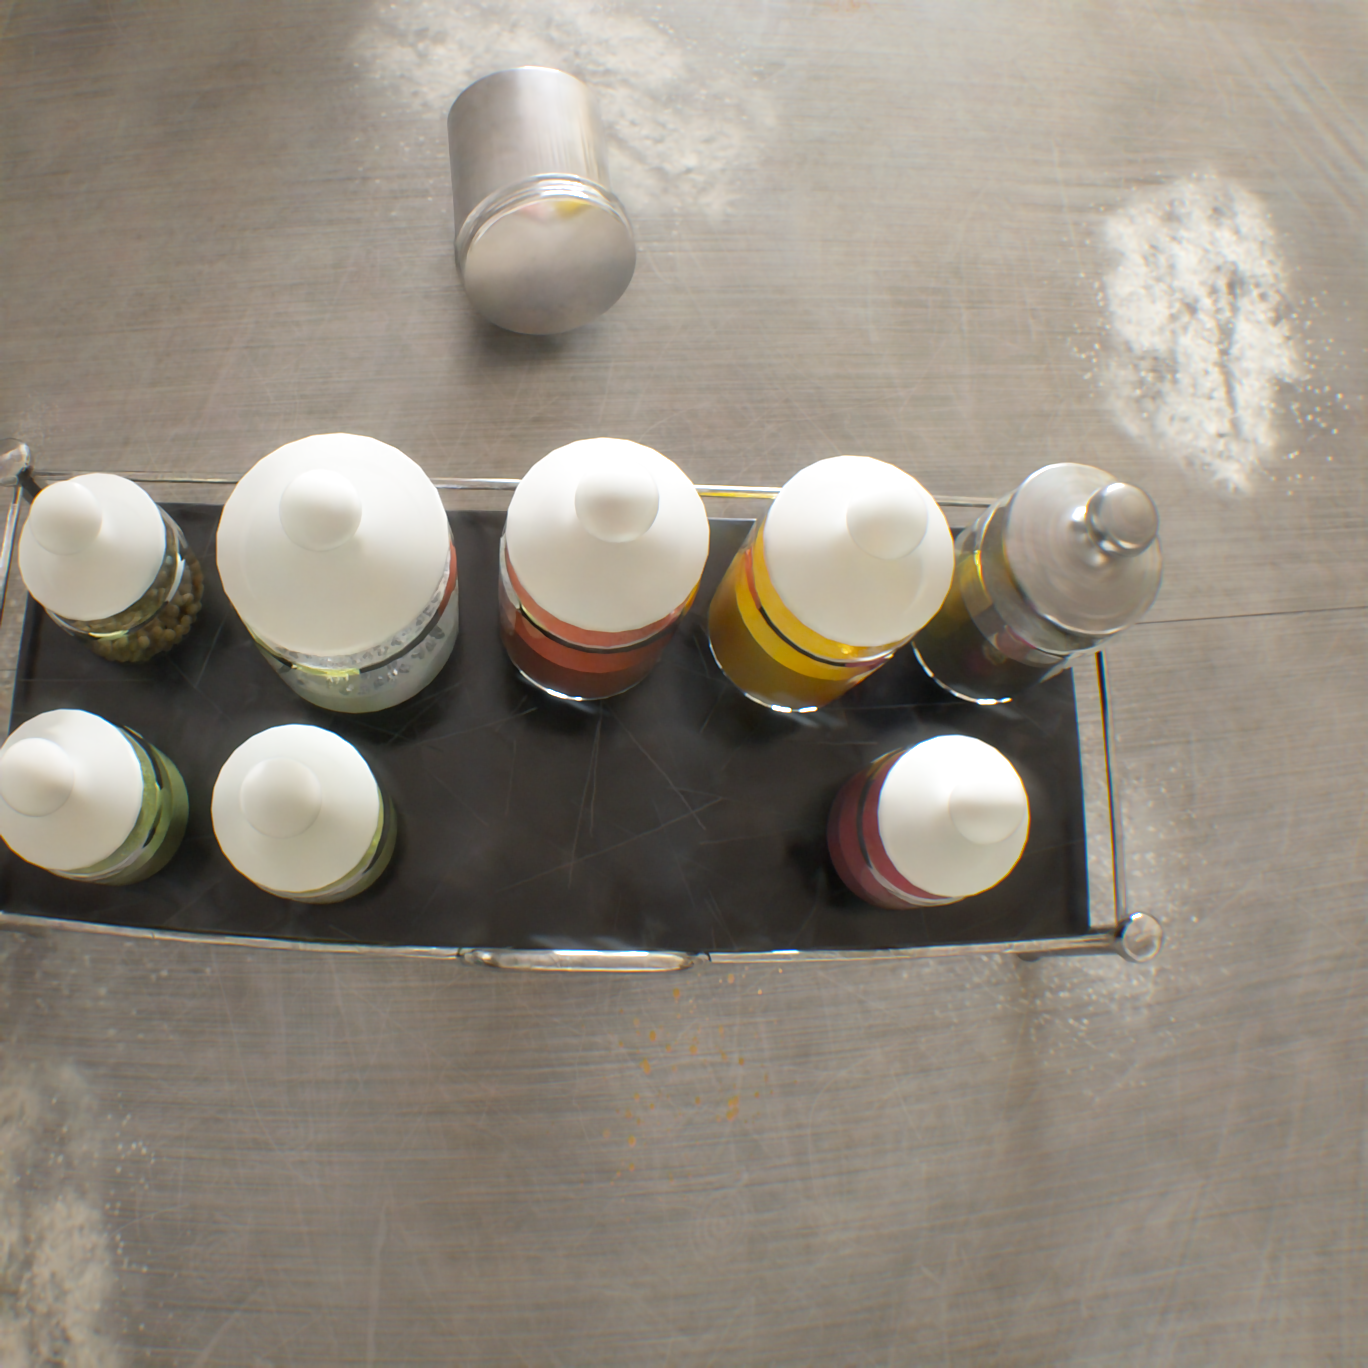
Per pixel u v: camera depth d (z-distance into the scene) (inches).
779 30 26.31
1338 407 22.67
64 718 15.39
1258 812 19.66
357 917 17.15
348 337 23.48
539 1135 18.29
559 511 14.70
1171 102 25.73
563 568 14.49
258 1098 18.57
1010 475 22.20
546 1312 17.20
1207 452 22.32
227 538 15.16
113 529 16.11
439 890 17.27
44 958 19.40
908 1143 17.97
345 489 14.00
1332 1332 16.37
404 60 26.06
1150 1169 17.49
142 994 19.19
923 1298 16.98
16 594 21.75
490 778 17.84
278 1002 19.14
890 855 14.68
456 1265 17.52
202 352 23.44
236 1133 18.35
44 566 16.05
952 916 16.89
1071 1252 17.08
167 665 18.54
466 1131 18.34
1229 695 20.50
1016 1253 17.15
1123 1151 17.65
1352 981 18.42
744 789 17.69
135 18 26.87
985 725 17.91
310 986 19.23
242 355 23.40
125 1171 18.10
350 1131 18.36
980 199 24.54
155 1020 19.03
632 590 14.40
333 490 13.93
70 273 24.23
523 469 22.41
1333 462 22.20
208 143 25.34
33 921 16.23
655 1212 17.76
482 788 17.79
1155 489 22.04
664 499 14.78
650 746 17.96
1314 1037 18.11
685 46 26.11
